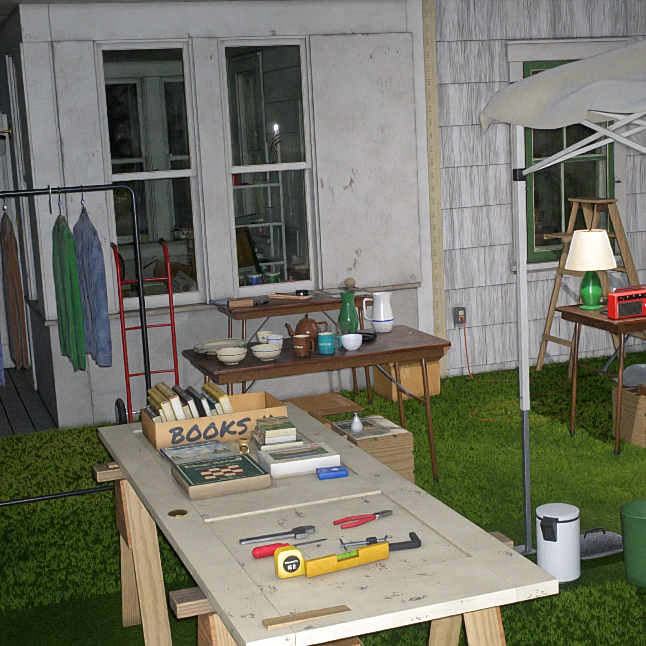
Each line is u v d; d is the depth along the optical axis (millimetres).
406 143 7828
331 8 7533
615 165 8431
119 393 7416
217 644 2772
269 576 2829
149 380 5582
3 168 9178
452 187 8039
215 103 7342
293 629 2505
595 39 8195
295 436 3919
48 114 7020
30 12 6901
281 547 2825
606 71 4248
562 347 8525
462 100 7972
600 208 7860
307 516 3250
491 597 2644
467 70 7949
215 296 7523
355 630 2536
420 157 7893
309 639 2500
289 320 7741
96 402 7373
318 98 7571
